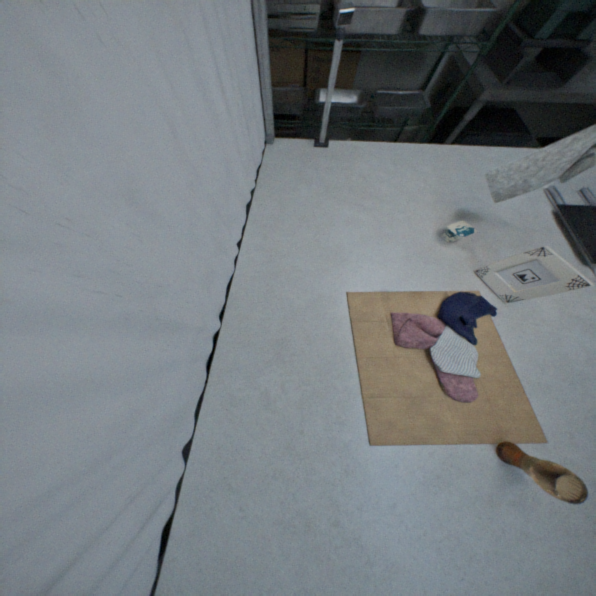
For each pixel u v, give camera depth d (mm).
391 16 816
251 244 588
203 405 419
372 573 322
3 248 119
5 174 116
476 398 409
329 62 1119
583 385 435
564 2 746
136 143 200
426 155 758
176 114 257
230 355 460
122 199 197
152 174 222
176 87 256
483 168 728
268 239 596
